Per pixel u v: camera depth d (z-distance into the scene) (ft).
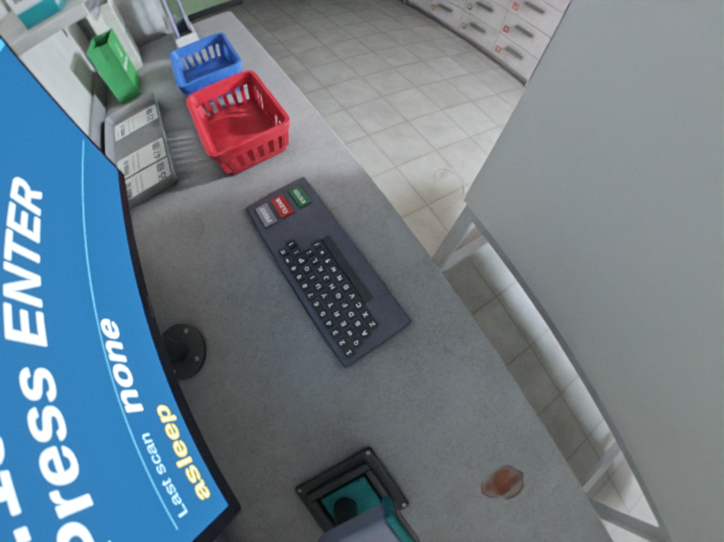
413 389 1.462
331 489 1.170
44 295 0.438
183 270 1.611
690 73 0.621
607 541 1.113
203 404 1.350
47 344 0.396
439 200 5.513
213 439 1.288
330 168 1.936
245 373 1.432
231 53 2.094
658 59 0.699
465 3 7.040
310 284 1.587
